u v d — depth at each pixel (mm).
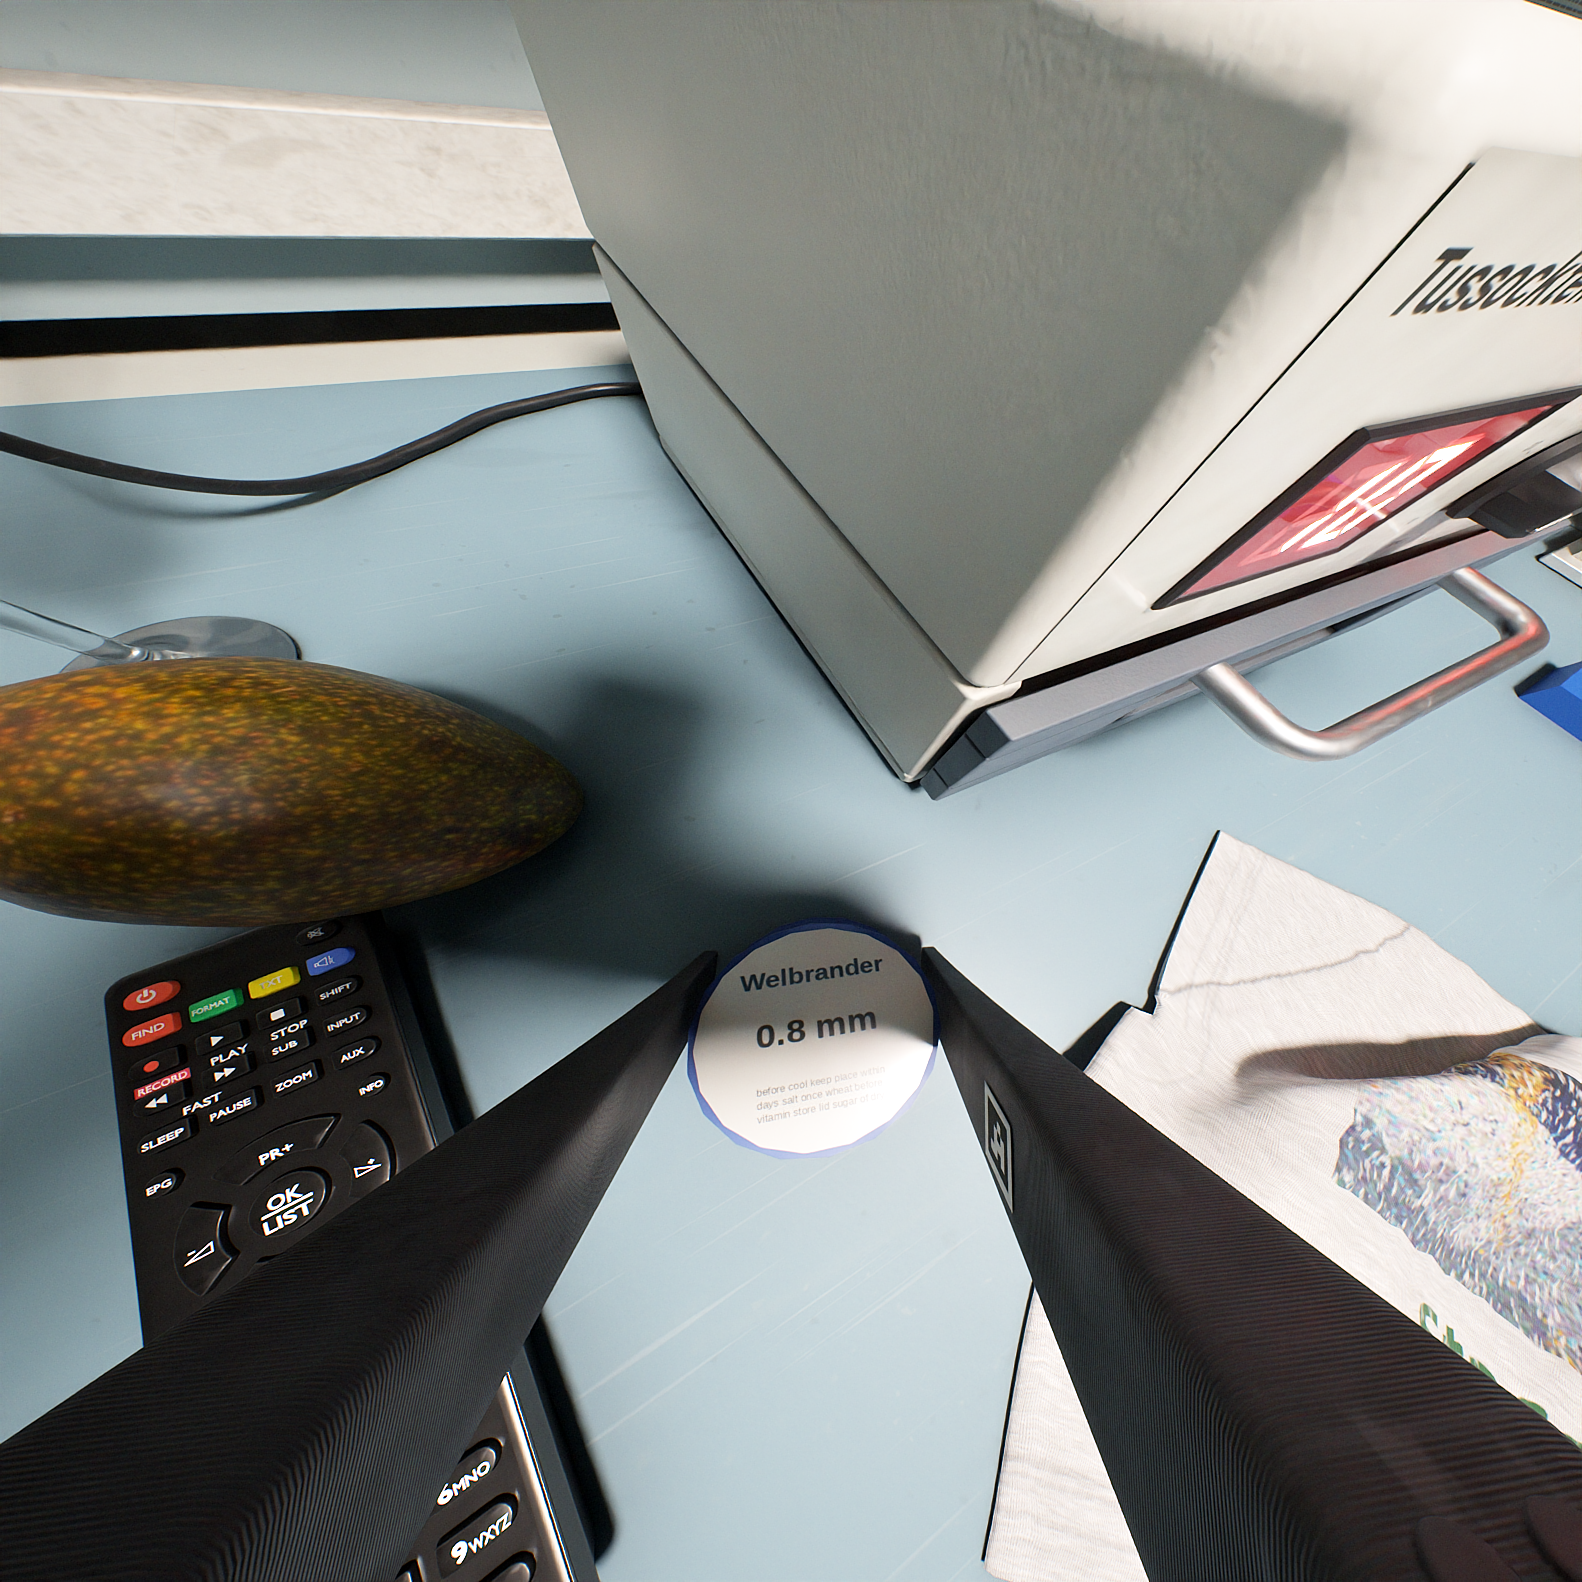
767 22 54
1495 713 242
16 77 154
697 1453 100
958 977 118
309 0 166
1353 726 114
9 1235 101
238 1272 93
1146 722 208
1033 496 56
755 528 167
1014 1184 68
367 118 180
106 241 192
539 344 280
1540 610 291
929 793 157
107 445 200
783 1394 106
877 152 51
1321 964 166
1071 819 181
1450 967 173
